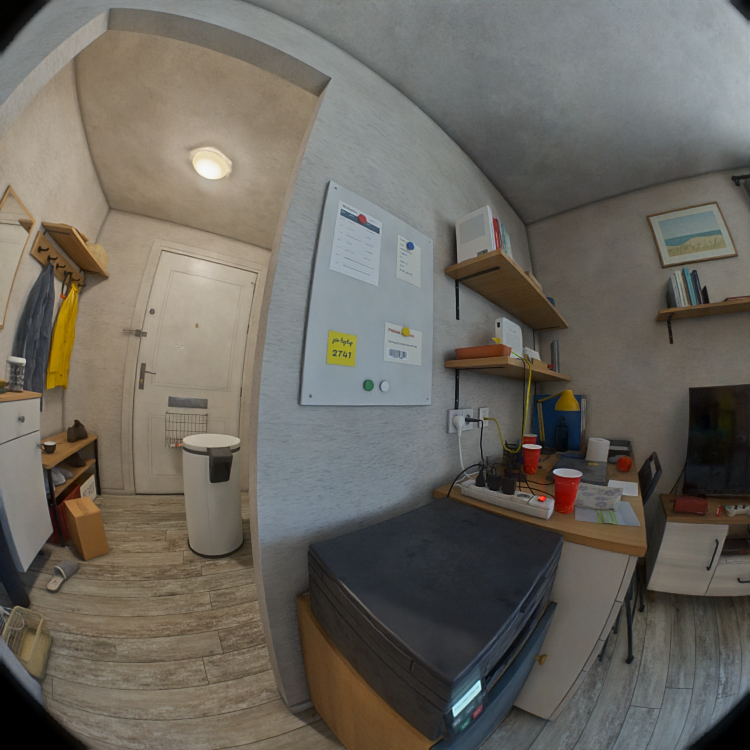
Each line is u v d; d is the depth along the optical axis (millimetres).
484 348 737
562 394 1053
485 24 469
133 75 436
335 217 575
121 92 484
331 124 590
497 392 1101
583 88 613
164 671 285
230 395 2017
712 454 601
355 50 634
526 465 866
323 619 335
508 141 1040
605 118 712
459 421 817
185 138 934
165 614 534
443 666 161
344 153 617
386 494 634
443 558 377
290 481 471
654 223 999
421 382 737
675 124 522
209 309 1934
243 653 504
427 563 363
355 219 615
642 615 489
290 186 565
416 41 588
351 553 386
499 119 918
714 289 740
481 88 770
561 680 277
